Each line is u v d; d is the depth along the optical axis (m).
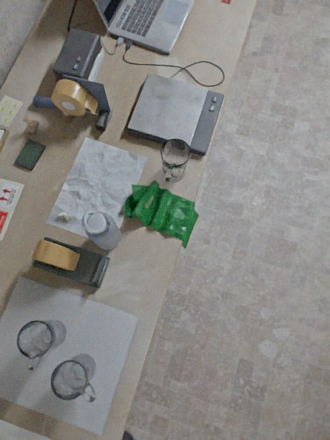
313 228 1.846
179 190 0.948
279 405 1.609
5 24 1.006
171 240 0.909
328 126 2.017
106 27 1.062
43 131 0.996
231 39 1.089
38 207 0.933
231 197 1.893
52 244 0.766
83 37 0.970
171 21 1.086
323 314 1.724
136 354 0.831
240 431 1.579
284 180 1.922
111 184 0.952
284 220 1.858
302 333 1.698
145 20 1.086
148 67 1.059
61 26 1.101
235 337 1.692
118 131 0.998
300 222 1.855
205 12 1.119
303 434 1.576
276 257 1.802
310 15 2.241
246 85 2.092
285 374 1.646
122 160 0.972
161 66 1.060
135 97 1.029
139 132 0.964
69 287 0.874
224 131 2.005
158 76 1.005
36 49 1.076
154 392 1.622
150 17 1.090
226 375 1.643
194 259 1.797
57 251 0.766
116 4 1.071
